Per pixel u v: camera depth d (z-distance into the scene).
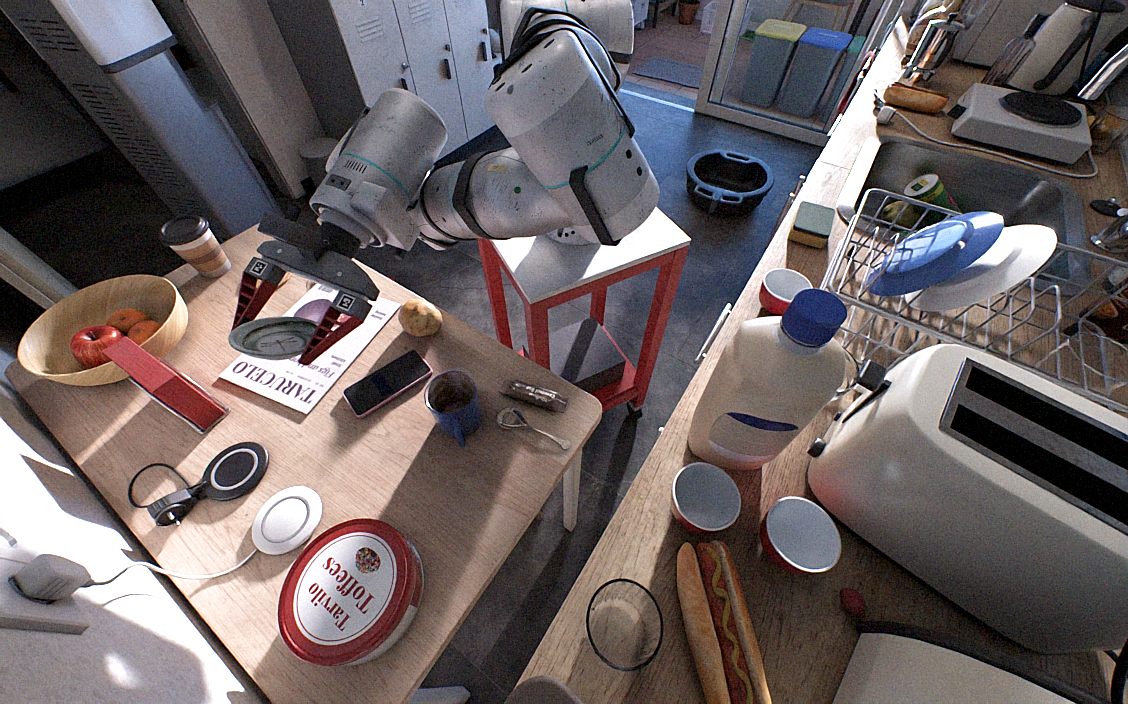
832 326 0.349
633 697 0.415
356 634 0.513
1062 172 0.981
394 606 0.531
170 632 0.524
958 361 0.429
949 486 0.377
